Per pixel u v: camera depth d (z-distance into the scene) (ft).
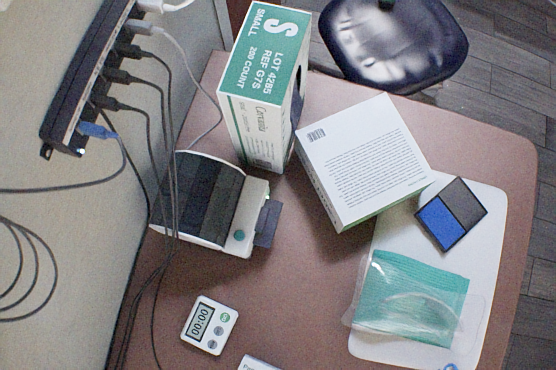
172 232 1.816
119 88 1.538
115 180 1.729
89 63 1.162
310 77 2.401
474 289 2.110
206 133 2.296
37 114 1.090
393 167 2.014
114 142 1.628
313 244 2.184
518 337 4.665
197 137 2.327
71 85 1.151
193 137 2.328
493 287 2.109
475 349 2.034
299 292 2.130
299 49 1.529
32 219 1.194
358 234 2.192
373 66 3.725
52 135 1.111
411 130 2.319
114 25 1.193
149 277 2.121
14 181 1.060
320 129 2.064
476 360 2.020
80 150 1.221
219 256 2.177
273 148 1.911
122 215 1.891
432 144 2.299
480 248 2.160
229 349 2.067
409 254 2.162
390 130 2.057
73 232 1.478
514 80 5.478
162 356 2.060
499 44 5.620
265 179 2.267
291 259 2.169
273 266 2.162
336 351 2.057
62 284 1.469
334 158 2.029
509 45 5.619
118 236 1.902
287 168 2.279
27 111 1.038
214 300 2.126
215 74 2.415
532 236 4.961
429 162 2.275
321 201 2.229
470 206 2.206
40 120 1.113
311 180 2.234
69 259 1.489
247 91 1.492
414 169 2.009
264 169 2.279
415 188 1.988
